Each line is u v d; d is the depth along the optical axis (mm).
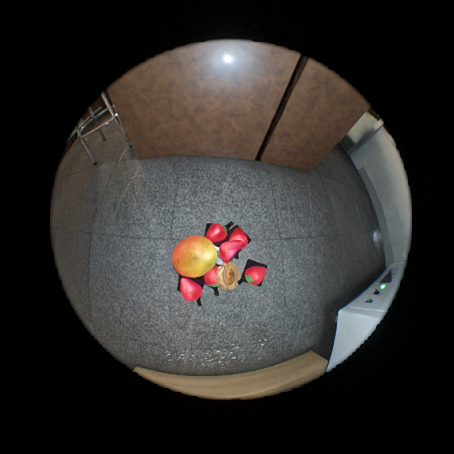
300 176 590
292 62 133
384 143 459
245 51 124
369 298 245
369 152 678
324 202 562
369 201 737
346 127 290
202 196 454
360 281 439
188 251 261
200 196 453
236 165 534
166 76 170
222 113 329
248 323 326
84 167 402
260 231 444
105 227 344
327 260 449
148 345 232
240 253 406
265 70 176
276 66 158
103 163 433
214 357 259
